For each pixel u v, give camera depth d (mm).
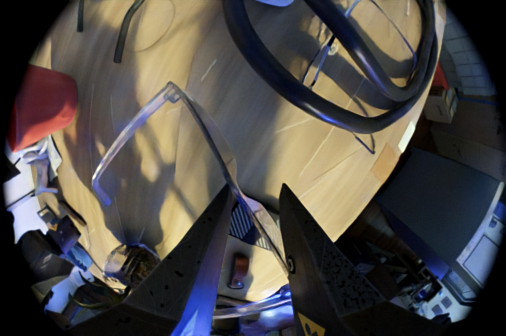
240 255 214
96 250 210
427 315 1483
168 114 134
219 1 93
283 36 113
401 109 127
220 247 54
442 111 641
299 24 108
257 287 257
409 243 1030
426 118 888
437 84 471
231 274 233
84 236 177
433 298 1588
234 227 177
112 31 84
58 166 133
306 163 165
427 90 132
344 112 96
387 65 123
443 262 413
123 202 168
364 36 110
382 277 917
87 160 139
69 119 104
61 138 119
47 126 69
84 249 208
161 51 108
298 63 125
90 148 133
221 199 58
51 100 62
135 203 169
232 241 201
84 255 202
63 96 79
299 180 172
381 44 112
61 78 69
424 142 987
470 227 318
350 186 182
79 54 82
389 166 175
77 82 97
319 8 62
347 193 185
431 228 573
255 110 141
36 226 146
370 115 147
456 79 308
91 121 122
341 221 204
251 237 184
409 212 782
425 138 972
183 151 150
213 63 120
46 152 117
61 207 149
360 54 75
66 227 144
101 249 207
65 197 156
